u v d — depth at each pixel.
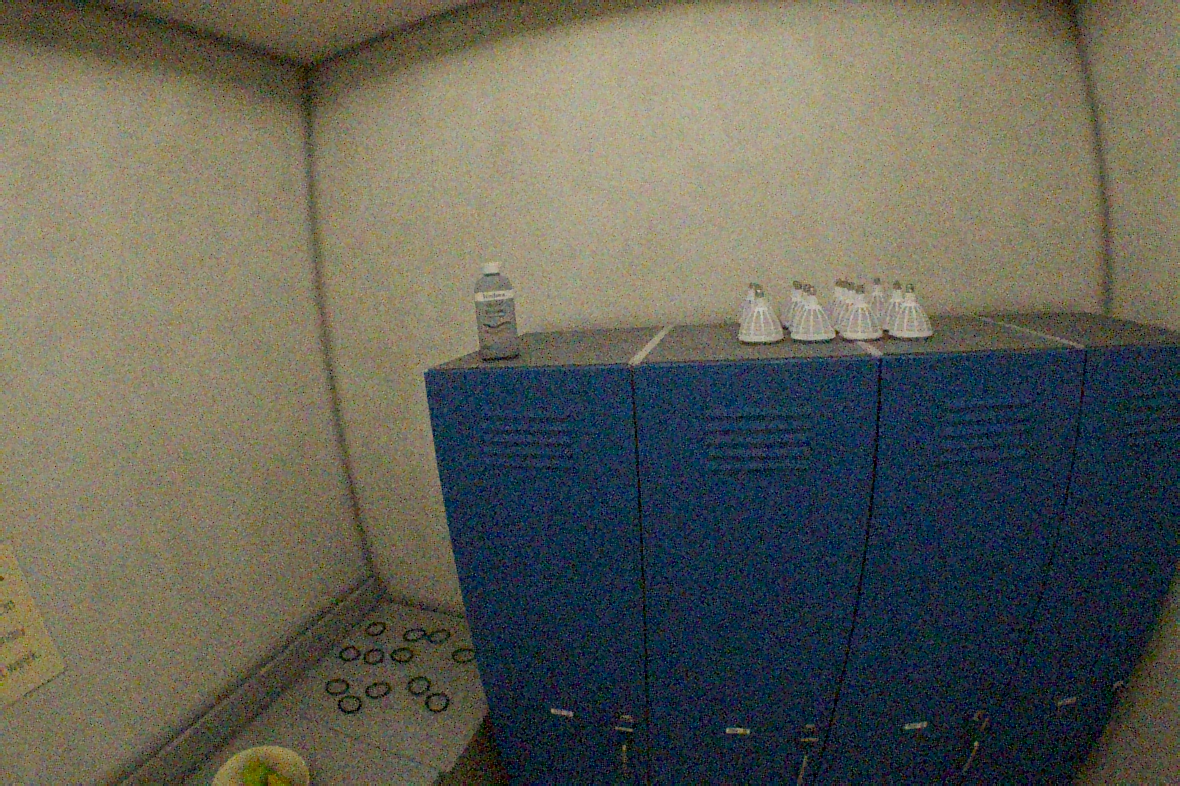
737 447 0.716
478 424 0.833
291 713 1.066
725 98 1.073
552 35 1.157
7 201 0.590
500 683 0.938
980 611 0.633
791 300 0.974
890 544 0.668
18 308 0.634
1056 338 0.613
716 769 0.832
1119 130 0.698
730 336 0.927
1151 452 0.499
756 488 0.717
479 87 1.237
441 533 1.524
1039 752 0.613
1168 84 0.498
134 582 0.836
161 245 0.966
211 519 1.074
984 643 0.636
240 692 1.008
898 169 0.985
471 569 0.896
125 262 0.875
